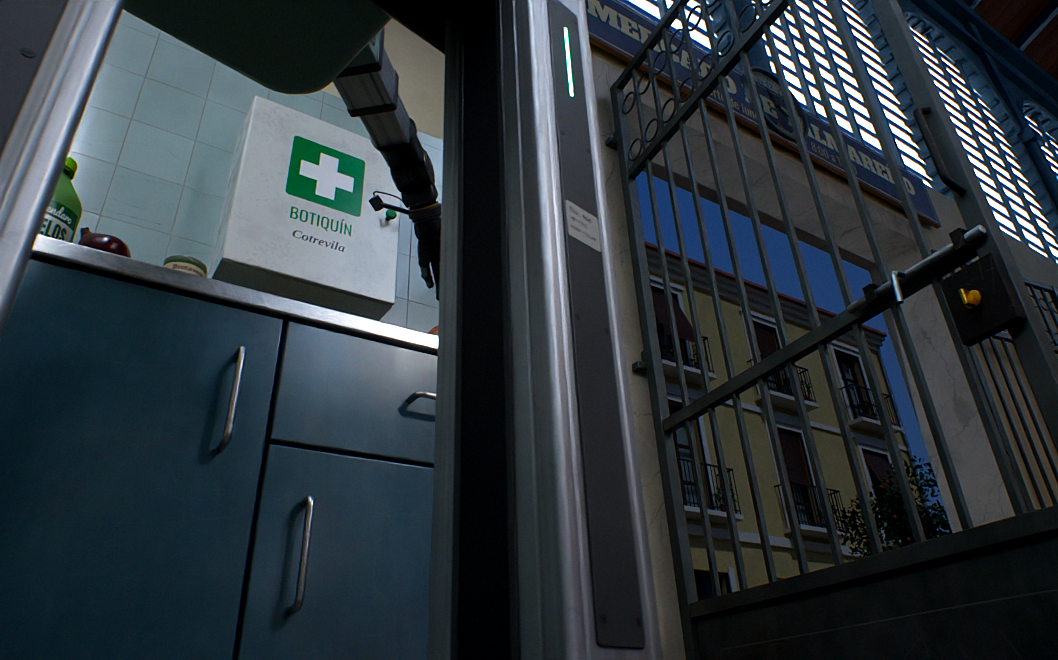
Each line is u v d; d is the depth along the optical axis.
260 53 0.846
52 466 0.870
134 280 1.025
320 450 1.080
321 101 2.164
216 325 1.062
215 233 1.783
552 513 0.406
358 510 1.056
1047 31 9.586
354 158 1.917
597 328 0.494
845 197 4.117
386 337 1.202
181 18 0.800
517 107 0.579
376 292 1.765
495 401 0.475
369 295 1.750
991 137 7.498
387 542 1.059
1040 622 1.253
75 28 0.306
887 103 6.192
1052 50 9.835
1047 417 1.292
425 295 2.055
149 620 0.856
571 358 0.463
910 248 4.472
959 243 1.481
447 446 0.497
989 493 3.746
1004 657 1.294
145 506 0.908
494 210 0.552
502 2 0.657
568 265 0.500
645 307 2.579
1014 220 6.582
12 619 0.788
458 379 0.511
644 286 2.627
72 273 0.982
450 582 0.449
